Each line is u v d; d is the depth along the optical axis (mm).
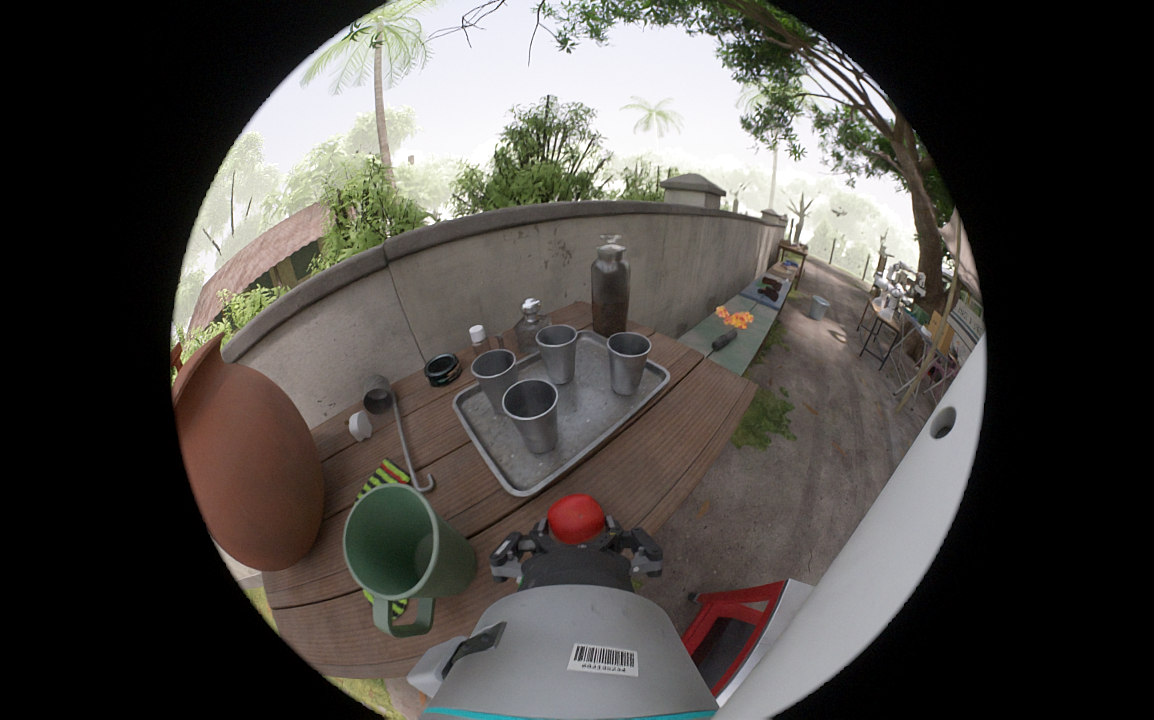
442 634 125
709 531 781
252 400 107
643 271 1073
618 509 272
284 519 94
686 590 597
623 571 114
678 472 306
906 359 1410
